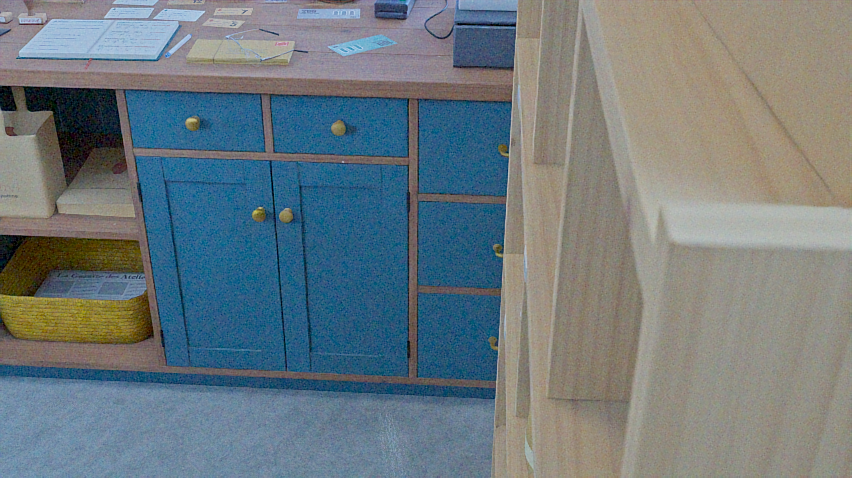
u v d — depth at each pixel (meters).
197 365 2.603
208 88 2.177
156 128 2.263
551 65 1.053
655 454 0.280
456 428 2.550
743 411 0.270
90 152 2.783
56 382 2.696
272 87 2.166
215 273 2.461
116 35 2.323
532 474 1.128
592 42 0.453
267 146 2.267
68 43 2.278
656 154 0.328
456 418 2.582
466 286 2.424
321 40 2.342
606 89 0.396
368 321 2.504
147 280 2.477
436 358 2.540
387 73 2.174
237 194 2.344
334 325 2.517
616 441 0.737
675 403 0.270
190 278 2.474
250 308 2.508
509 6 2.195
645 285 0.288
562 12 1.024
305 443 2.501
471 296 2.437
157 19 2.458
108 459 2.450
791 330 0.256
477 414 2.596
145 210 2.375
